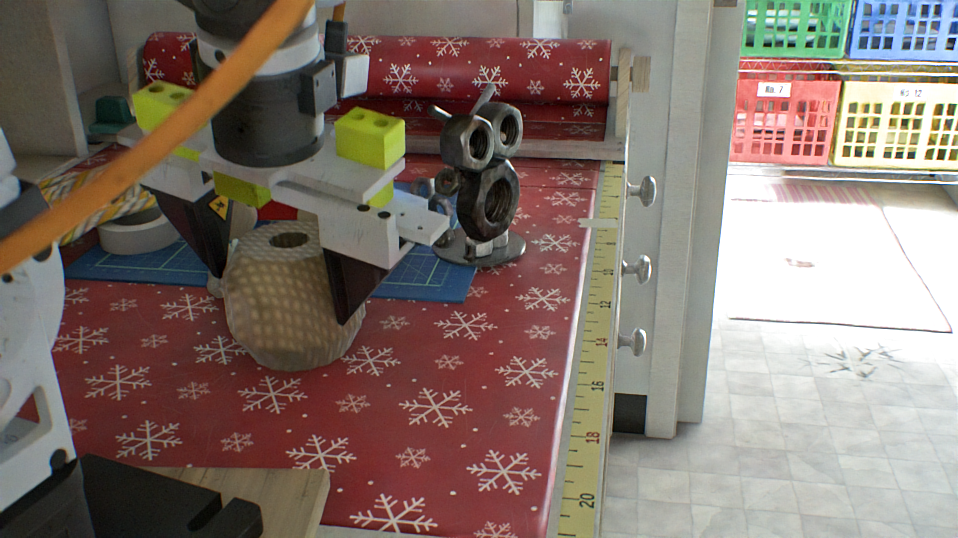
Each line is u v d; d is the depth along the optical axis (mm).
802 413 2075
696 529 1740
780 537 1717
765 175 3179
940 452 1940
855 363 2263
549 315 613
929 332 2394
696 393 2001
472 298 637
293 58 441
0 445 325
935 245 2882
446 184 841
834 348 2329
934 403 2103
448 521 433
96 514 407
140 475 431
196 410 519
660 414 1974
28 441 315
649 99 1706
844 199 3223
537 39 973
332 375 550
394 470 468
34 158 928
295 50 439
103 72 1214
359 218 461
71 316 622
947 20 2885
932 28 3248
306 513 420
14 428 334
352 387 538
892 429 2015
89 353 577
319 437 494
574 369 552
